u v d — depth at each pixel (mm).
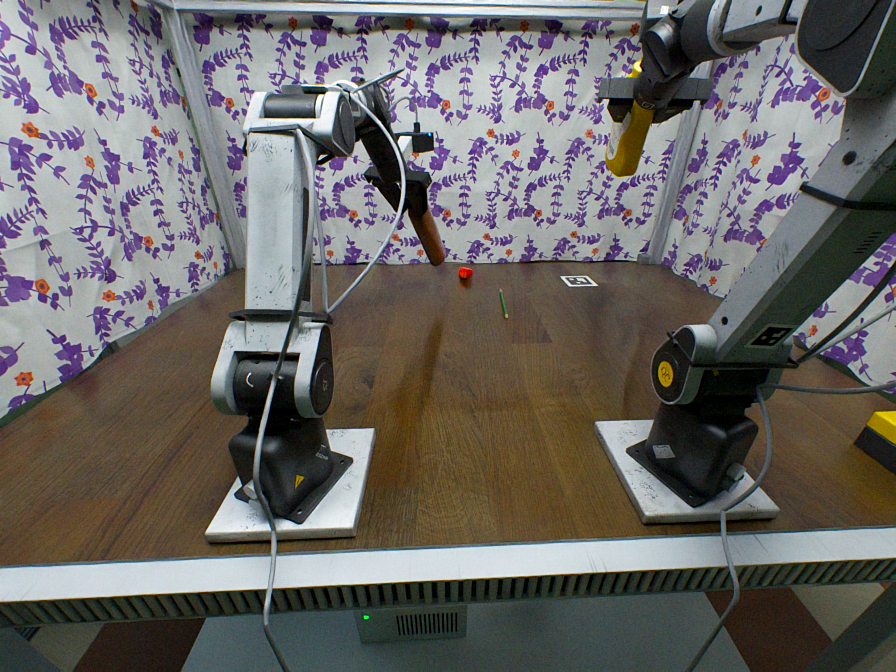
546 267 1136
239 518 375
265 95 389
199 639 878
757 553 365
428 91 959
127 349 696
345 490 405
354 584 339
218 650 859
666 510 385
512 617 921
